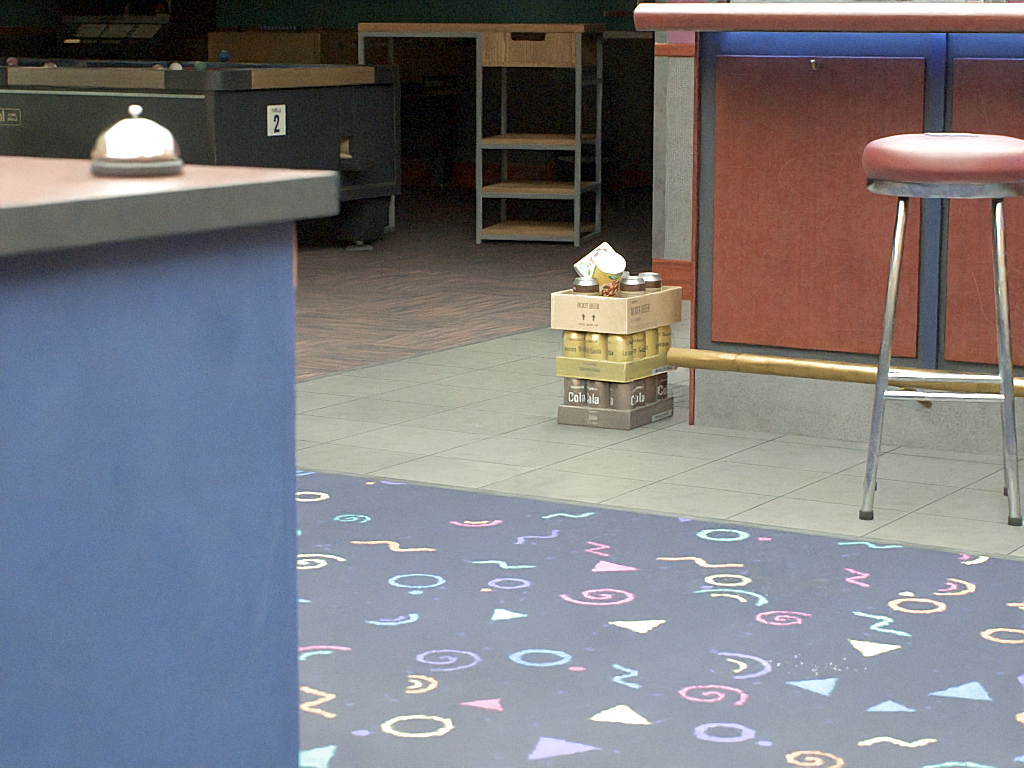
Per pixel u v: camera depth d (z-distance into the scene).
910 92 5.618
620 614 4.149
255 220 2.113
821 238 5.787
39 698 1.964
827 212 5.769
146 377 2.048
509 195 10.619
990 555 4.595
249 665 2.212
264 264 2.180
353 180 10.122
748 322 5.920
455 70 13.679
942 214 5.628
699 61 5.895
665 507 5.040
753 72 5.822
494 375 6.849
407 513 4.974
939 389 5.487
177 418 2.089
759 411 5.939
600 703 3.617
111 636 2.037
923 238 5.661
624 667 3.815
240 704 2.205
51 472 1.953
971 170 4.759
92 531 2.004
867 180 4.936
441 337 7.638
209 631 2.155
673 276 8.651
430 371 6.921
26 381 1.918
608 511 4.999
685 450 5.692
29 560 1.939
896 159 4.817
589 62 10.757
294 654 2.273
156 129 2.155
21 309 1.906
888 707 3.602
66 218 1.899
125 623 2.051
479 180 10.641
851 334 5.780
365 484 5.275
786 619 4.118
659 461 5.553
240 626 2.195
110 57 14.590
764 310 5.892
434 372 6.902
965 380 5.126
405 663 3.835
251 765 2.228
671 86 8.559
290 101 9.689
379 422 6.066
